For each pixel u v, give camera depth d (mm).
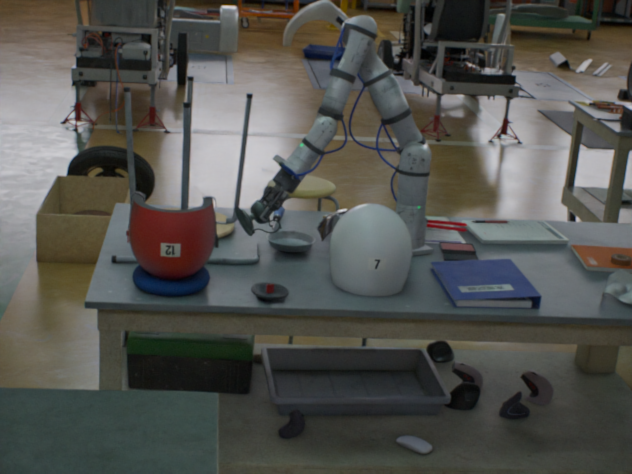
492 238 3576
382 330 3000
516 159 7819
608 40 14594
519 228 3701
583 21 14444
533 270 3343
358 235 3014
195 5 15321
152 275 2960
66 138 7544
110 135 7715
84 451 2010
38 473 1928
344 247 3034
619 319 3008
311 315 2938
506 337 3034
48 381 4029
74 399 2201
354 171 7204
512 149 8112
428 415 3457
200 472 1967
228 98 9236
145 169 5788
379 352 3740
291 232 3437
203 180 6759
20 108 8352
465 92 8057
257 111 8810
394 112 3301
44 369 4121
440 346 3842
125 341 3843
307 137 3215
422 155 3305
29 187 6370
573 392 3685
